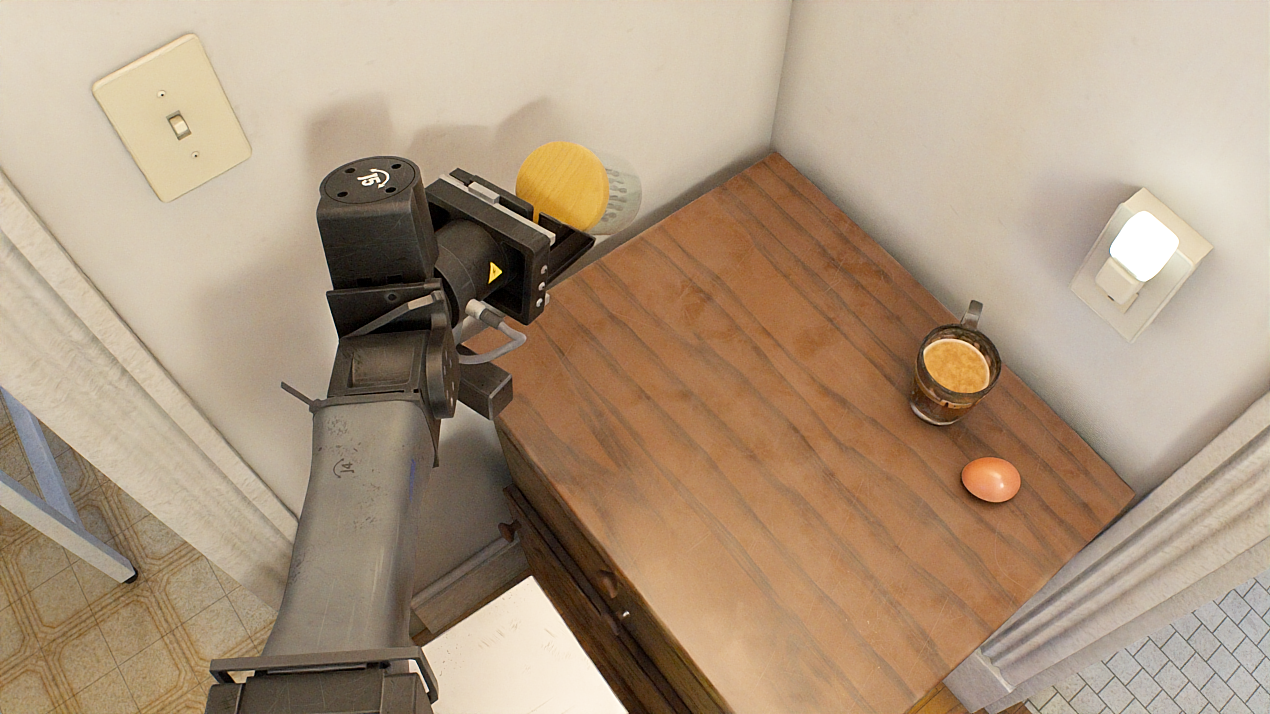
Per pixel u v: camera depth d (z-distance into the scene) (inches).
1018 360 39.35
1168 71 25.89
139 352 28.50
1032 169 32.74
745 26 37.81
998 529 35.30
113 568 62.96
